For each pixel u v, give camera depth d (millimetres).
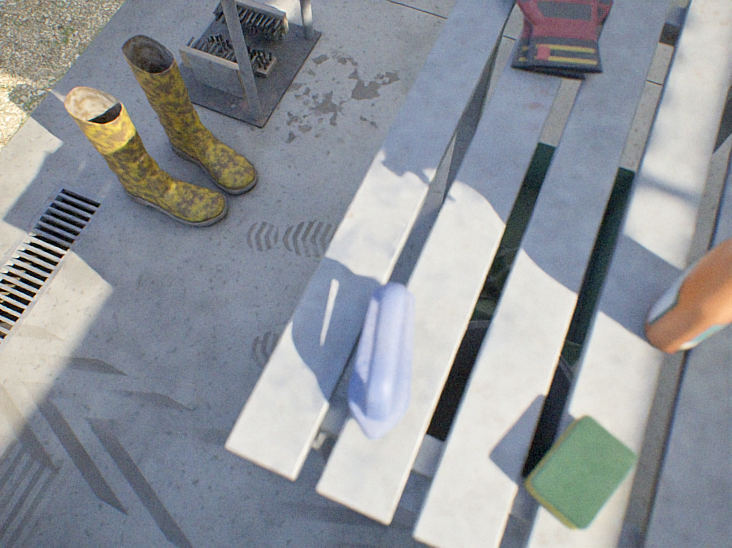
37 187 1676
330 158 1709
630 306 688
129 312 1520
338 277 706
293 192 1663
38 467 1366
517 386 651
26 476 1358
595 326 679
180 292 1541
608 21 871
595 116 800
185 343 1485
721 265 554
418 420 637
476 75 831
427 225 1617
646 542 588
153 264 1575
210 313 1517
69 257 1586
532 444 1093
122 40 1900
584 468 585
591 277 1271
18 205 1653
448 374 1145
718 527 592
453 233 729
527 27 857
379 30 1909
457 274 707
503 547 1080
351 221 737
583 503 572
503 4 886
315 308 690
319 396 648
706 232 1601
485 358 664
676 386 664
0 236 1613
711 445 624
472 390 650
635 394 647
